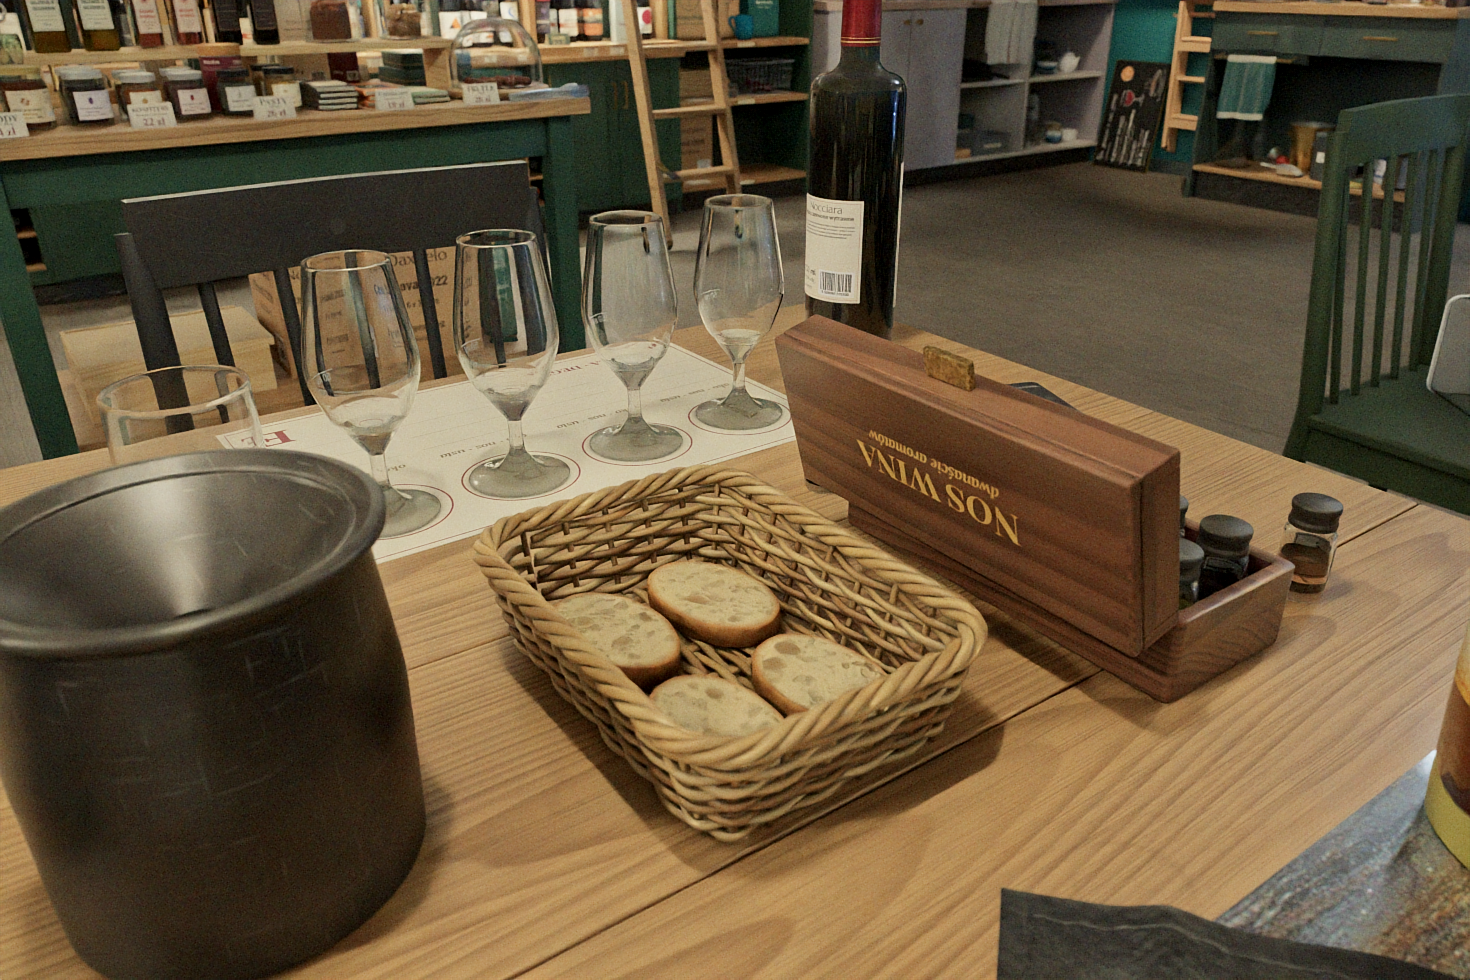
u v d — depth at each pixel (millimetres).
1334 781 445
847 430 553
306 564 360
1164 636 481
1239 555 509
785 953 368
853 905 387
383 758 367
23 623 316
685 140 5211
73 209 3691
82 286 3848
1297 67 5400
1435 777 417
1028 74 5918
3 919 382
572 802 435
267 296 2460
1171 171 6097
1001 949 366
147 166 1988
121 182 1973
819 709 392
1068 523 447
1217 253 4449
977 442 470
